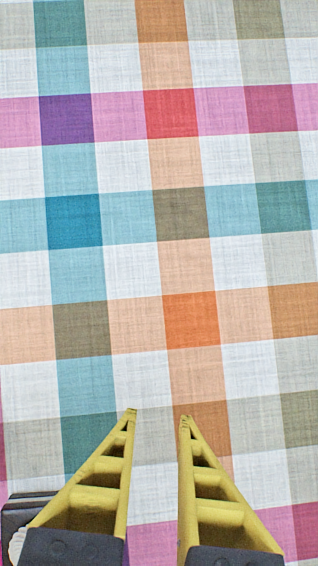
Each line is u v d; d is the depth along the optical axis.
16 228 0.434
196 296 0.439
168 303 0.437
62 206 0.439
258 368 0.436
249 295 0.443
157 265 0.440
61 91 0.452
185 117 0.458
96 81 0.455
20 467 0.411
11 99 0.447
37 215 0.437
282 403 0.434
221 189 0.452
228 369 0.434
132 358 0.429
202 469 0.167
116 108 0.454
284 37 0.475
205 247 0.445
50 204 0.439
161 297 0.437
